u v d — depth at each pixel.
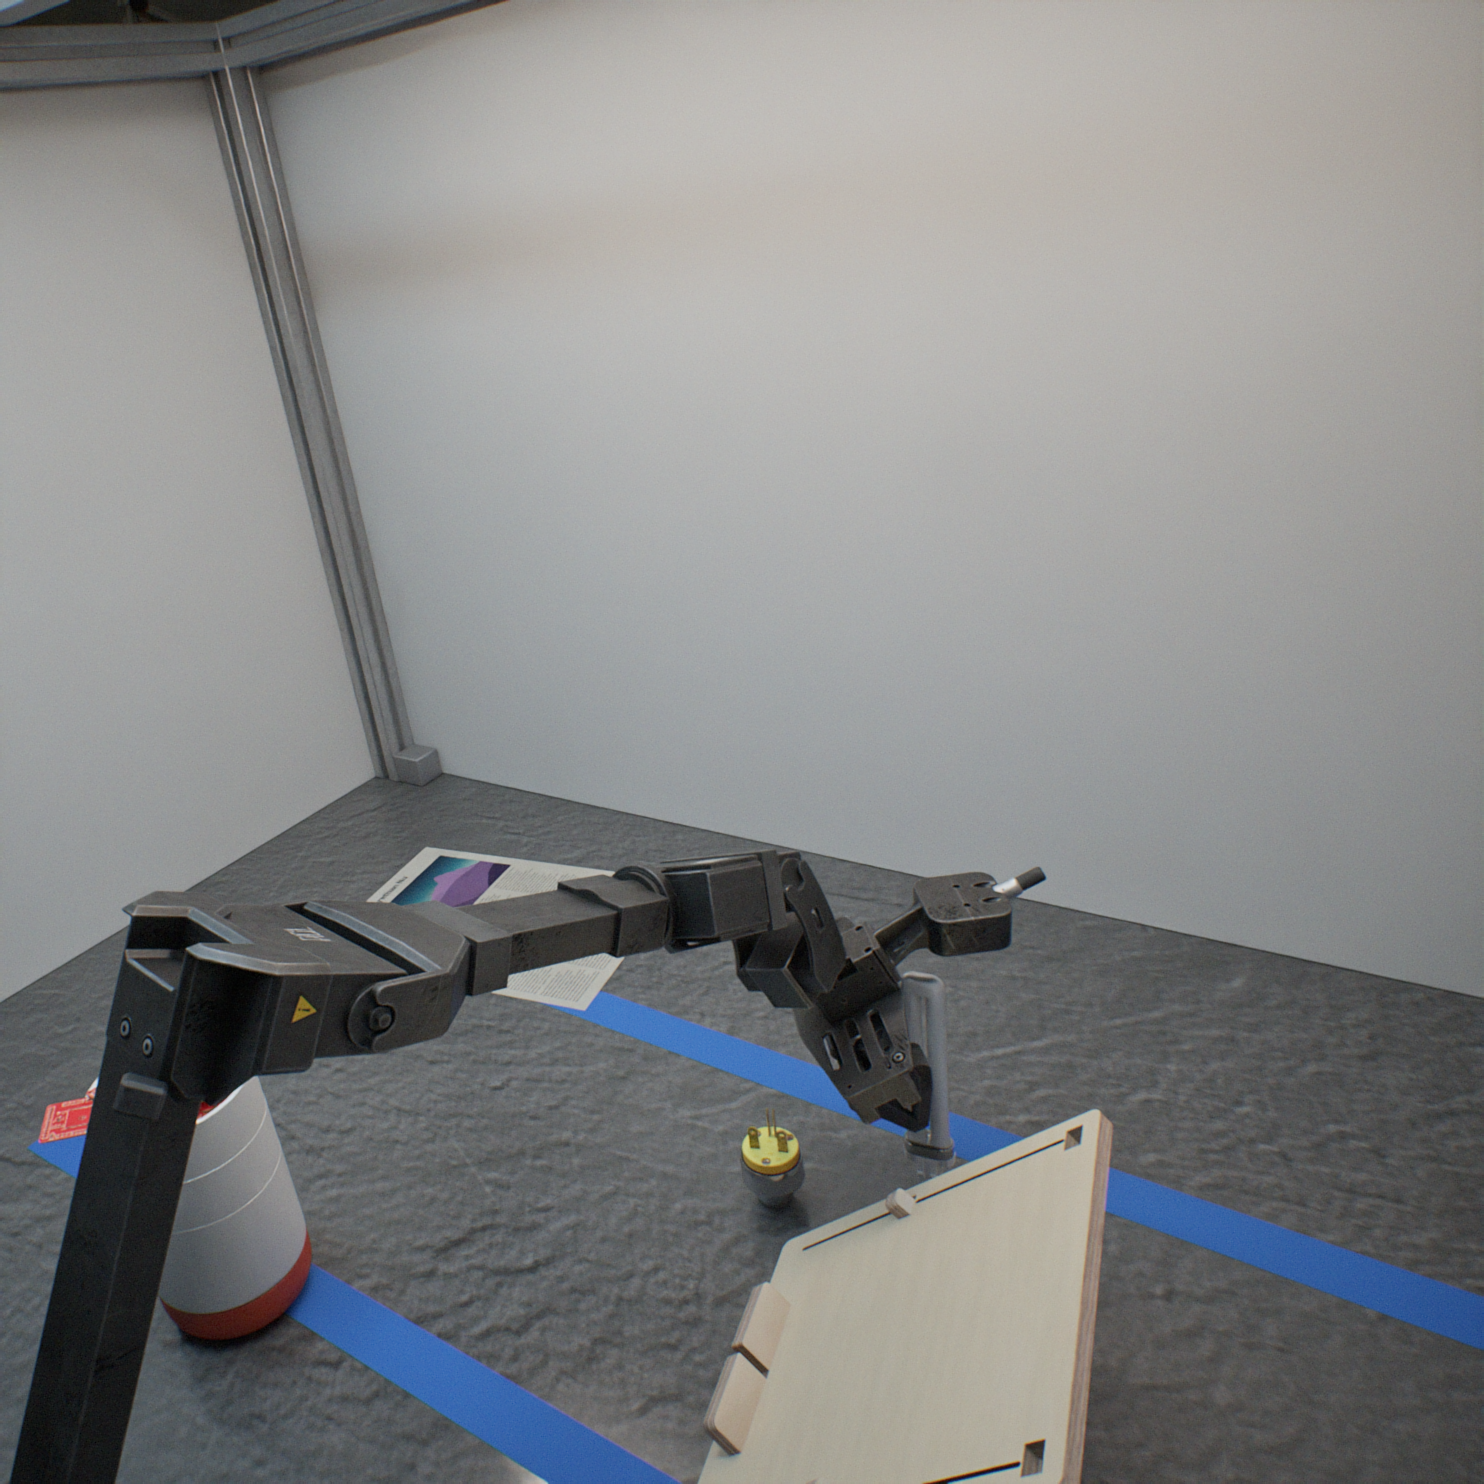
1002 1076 0.887
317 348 1.310
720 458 1.076
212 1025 0.445
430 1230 0.839
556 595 1.264
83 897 1.240
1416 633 0.810
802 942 0.706
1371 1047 0.856
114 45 1.099
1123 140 0.792
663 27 0.944
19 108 1.074
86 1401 0.447
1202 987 0.939
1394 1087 0.820
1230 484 0.840
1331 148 0.730
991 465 0.934
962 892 0.718
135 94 1.154
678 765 1.262
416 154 1.136
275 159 1.235
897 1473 0.537
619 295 1.068
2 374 1.098
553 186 1.062
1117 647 0.934
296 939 0.488
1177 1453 0.625
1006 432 0.916
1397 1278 0.694
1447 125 0.694
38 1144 0.986
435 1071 0.991
